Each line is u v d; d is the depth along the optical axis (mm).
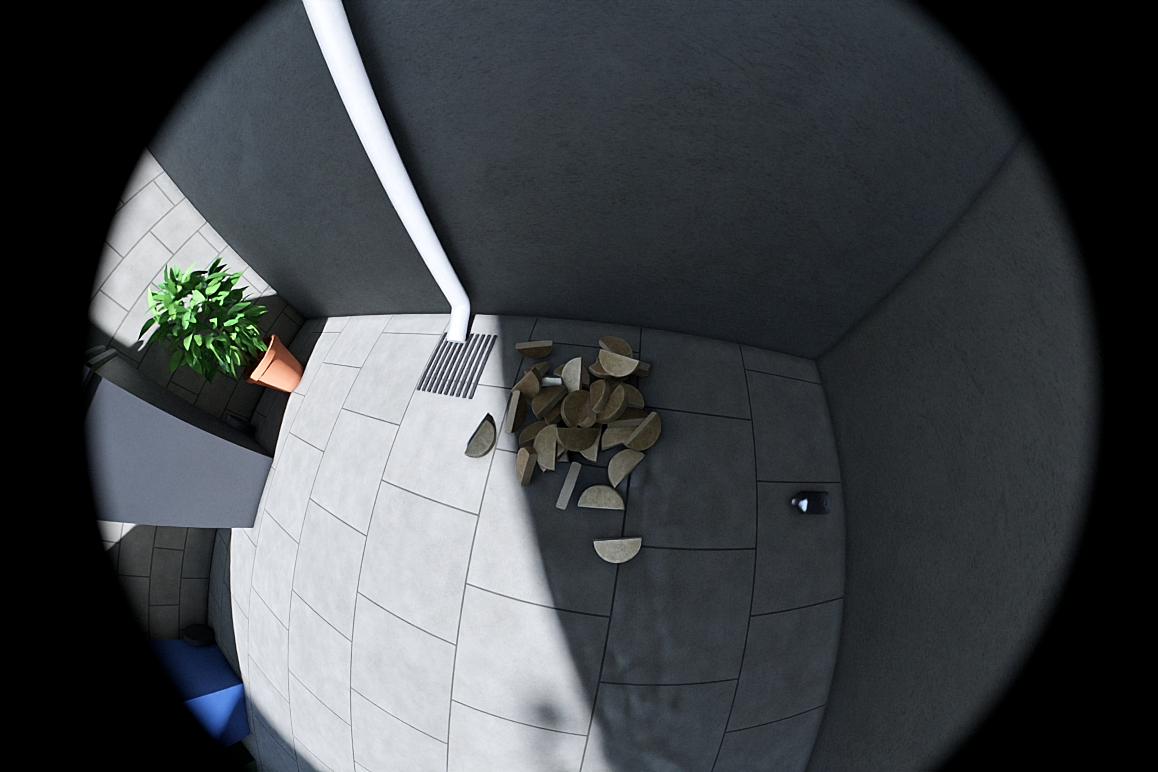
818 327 731
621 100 302
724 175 405
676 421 792
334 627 413
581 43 201
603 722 367
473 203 548
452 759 245
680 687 415
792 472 696
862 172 257
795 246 503
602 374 777
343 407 819
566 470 726
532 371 711
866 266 451
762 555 585
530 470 665
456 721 333
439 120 324
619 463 704
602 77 262
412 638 458
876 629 297
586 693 419
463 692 392
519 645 487
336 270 754
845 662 326
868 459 558
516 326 981
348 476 685
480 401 830
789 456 723
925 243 287
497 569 590
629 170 446
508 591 562
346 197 457
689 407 814
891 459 464
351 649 389
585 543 631
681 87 257
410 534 616
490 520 654
